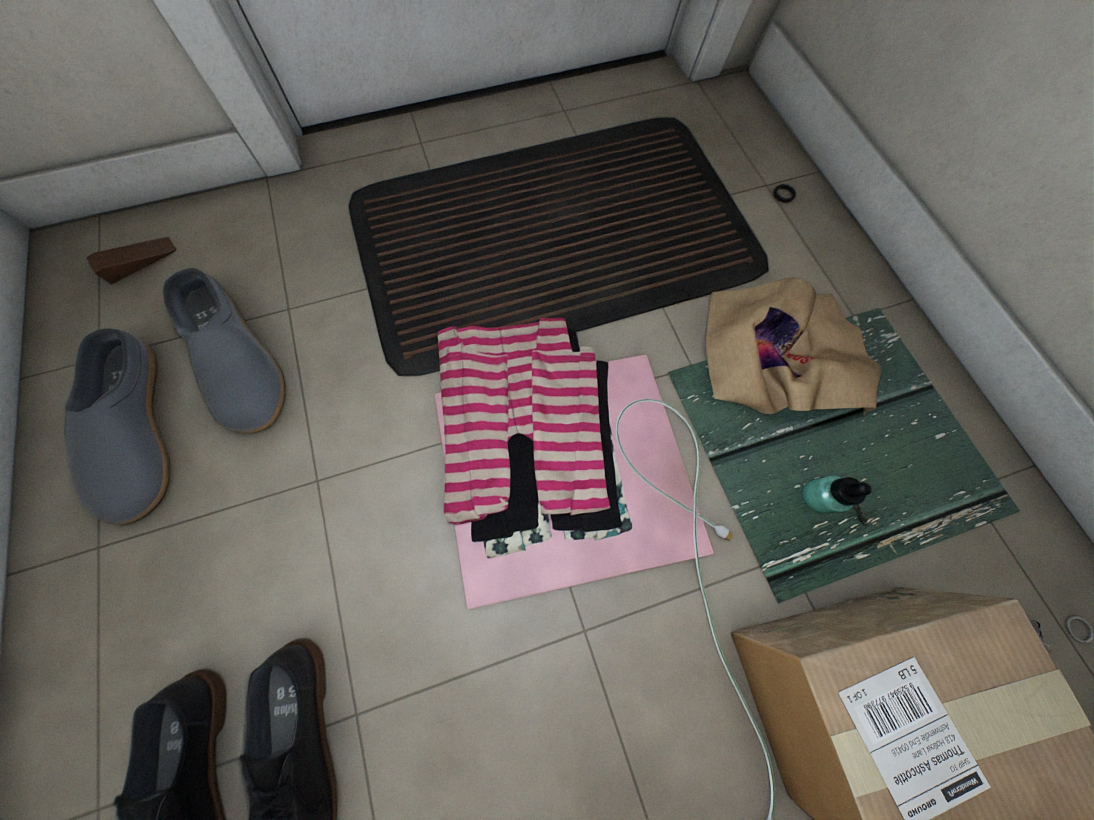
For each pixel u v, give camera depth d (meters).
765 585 0.562
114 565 0.565
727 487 0.602
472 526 0.557
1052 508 0.598
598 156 0.807
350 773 0.492
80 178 0.695
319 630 0.541
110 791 0.485
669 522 0.584
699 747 0.503
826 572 0.566
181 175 0.740
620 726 0.509
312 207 0.766
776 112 0.855
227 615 0.546
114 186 0.723
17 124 0.615
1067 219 0.526
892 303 0.708
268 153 0.748
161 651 0.532
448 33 0.756
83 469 0.546
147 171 0.717
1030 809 0.374
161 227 0.749
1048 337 0.573
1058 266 0.545
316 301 0.701
